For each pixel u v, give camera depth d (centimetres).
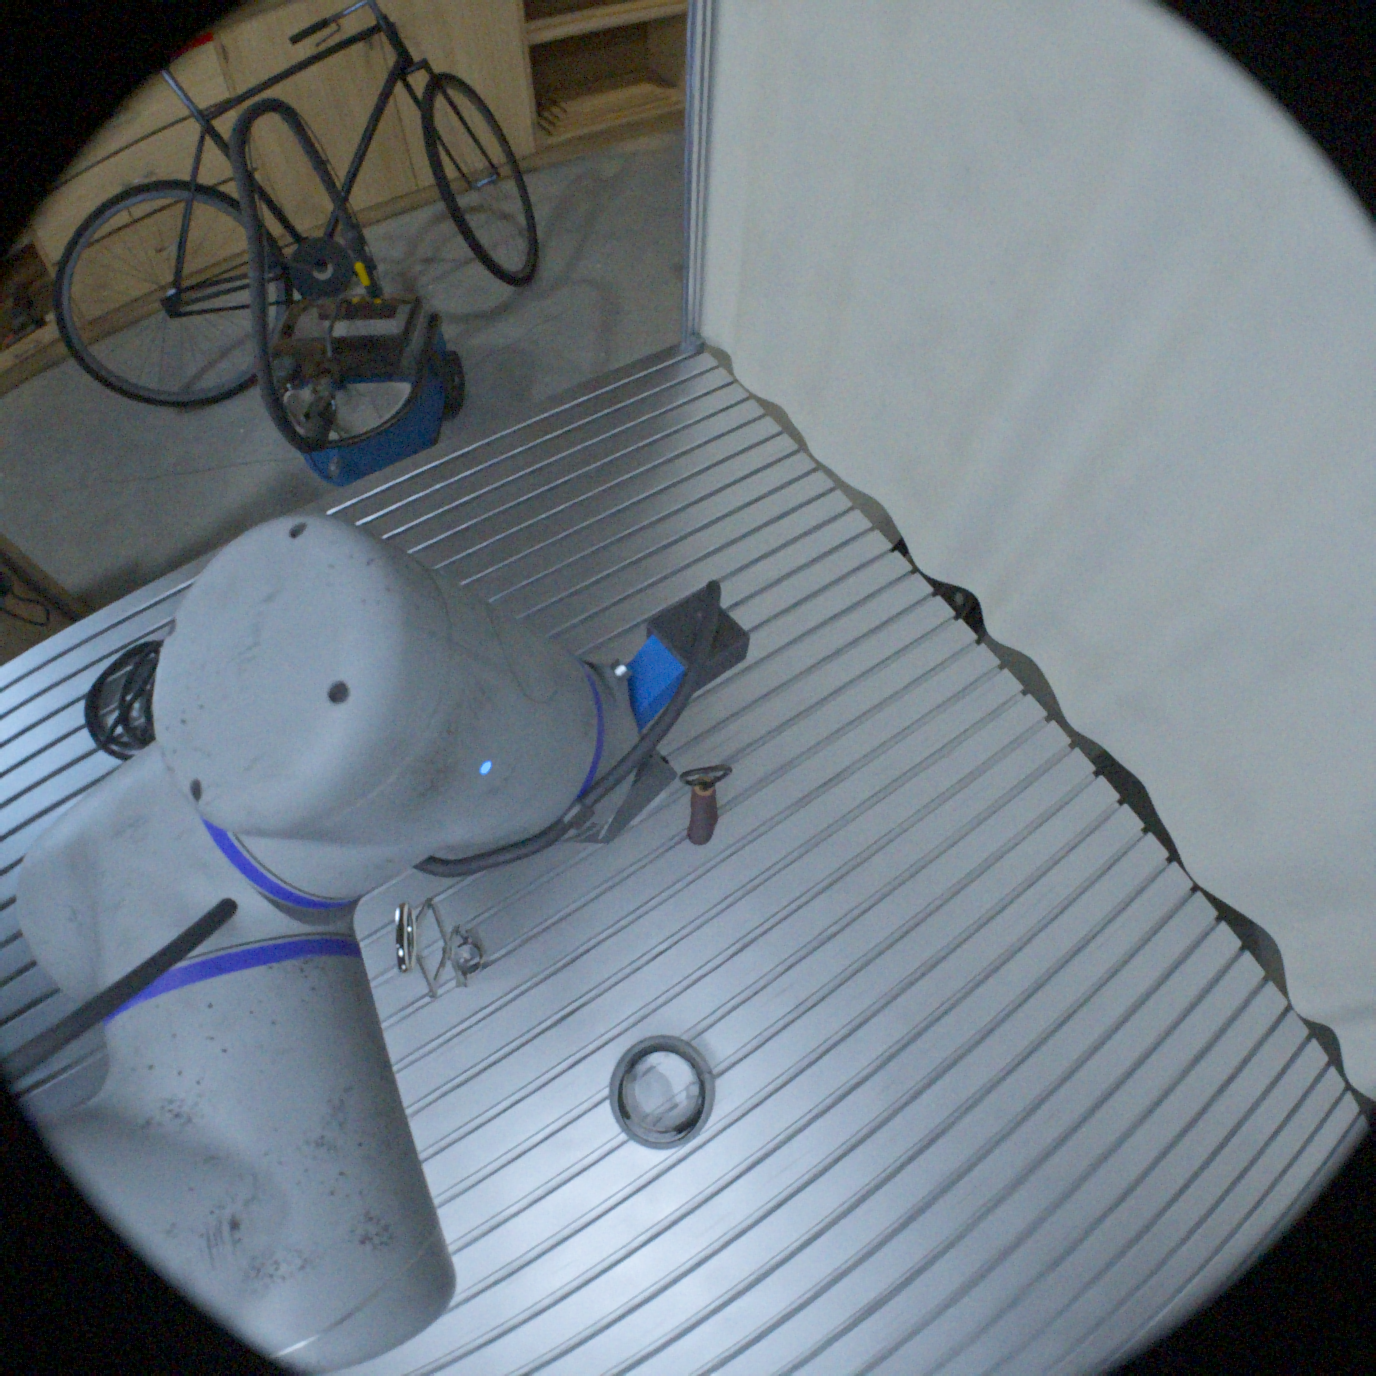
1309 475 46.2
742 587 88.6
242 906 23.4
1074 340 57.4
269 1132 20.1
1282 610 53.1
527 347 218.4
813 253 80.7
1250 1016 66.7
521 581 87.8
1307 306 40.8
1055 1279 55.8
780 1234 57.8
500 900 70.5
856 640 86.7
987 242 60.6
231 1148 19.3
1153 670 67.2
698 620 36.4
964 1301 55.2
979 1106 63.0
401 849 24.3
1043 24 44.6
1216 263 45.3
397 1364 50.9
